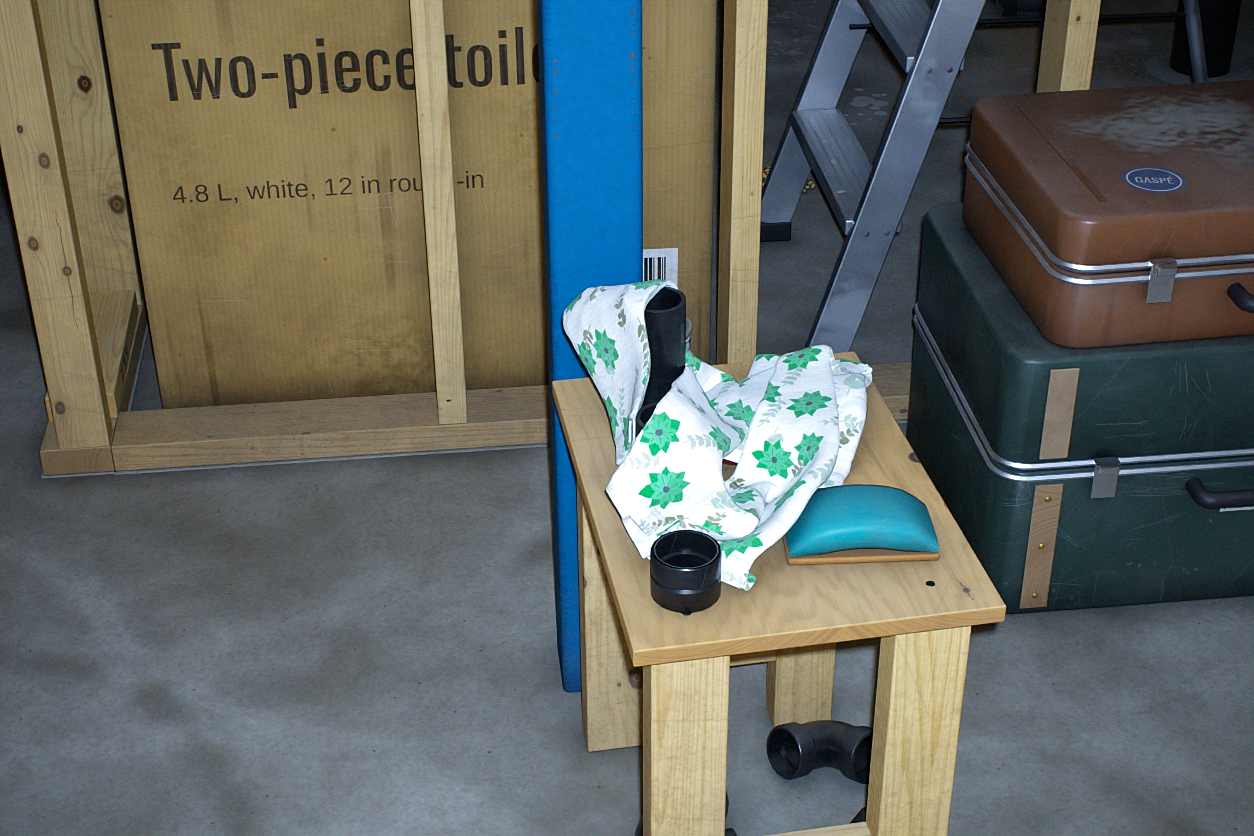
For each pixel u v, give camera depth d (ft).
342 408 8.078
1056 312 6.442
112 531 7.522
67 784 6.250
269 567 7.306
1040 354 6.463
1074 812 6.114
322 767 6.318
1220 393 6.592
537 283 8.076
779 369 5.468
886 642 4.974
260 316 8.000
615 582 4.899
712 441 4.882
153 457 7.868
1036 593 6.957
